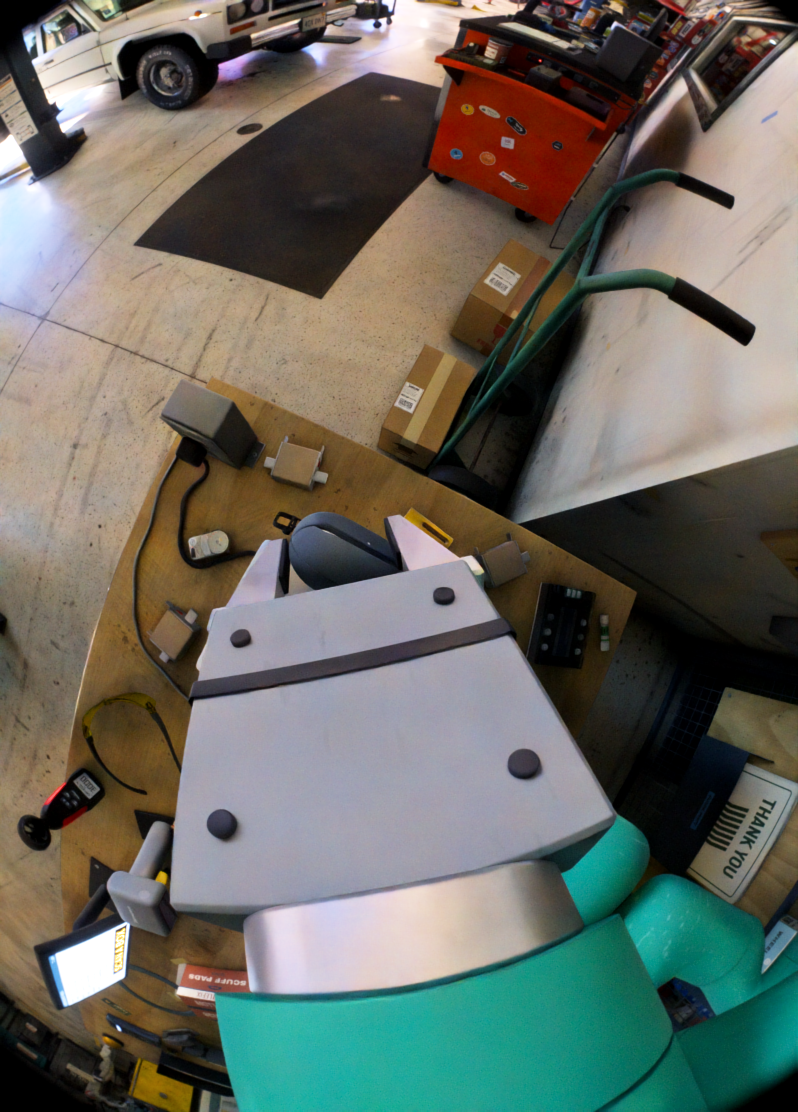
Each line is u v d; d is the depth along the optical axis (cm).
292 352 143.0
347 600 11.4
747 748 96.8
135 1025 29.5
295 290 144.4
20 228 113.8
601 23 63.1
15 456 118.5
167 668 44.0
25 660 115.2
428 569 12.4
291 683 8.9
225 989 34.4
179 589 45.0
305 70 154.2
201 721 7.9
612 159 190.5
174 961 37.8
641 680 160.1
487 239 161.3
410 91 165.1
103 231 127.9
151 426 132.2
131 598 43.7
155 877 31.0
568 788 6.0
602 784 154.6
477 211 162.1
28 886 95.2
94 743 40.9
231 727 7.8
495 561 48.6
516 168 126.4
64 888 35.3
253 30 81.1
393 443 134.4
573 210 174.1
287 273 143.7
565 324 164.3
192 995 30.4
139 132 130.4
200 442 37.7
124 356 130.6
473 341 150.5
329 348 145.4
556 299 130.6
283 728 7.8
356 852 5.4
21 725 111.4
